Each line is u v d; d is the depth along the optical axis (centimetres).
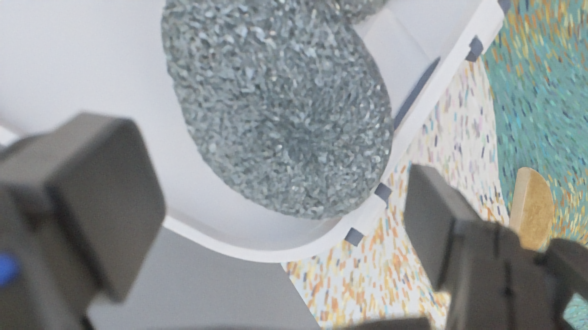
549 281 7.4
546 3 44.5
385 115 16.8
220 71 13.7
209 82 13.8
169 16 12.8
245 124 14.6
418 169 9.0
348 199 18.0
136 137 6.8
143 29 15.6
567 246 7.4
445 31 22.3
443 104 41.5
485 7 20.2
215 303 35.5
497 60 43.4
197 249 33.4
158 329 33.7
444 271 8.2
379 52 21.0
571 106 51.5
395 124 22.9
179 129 17.2
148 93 16.3
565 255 7.2
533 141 49.8
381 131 16.8
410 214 10.0
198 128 14.7
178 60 14.1
